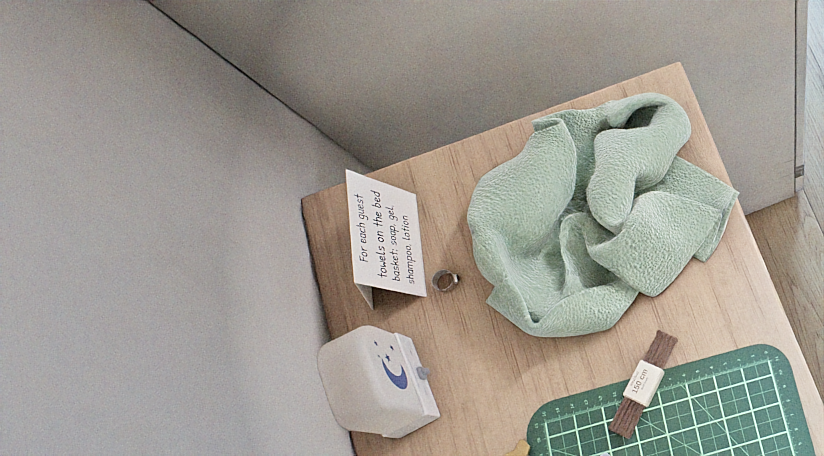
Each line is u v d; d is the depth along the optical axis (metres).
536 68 0.831
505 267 0.598
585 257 0.646
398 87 0.771
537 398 0.622
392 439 0.613
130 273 0.454
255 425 0.512
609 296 0.622
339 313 0.647
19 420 0.351
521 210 0.611
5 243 0.379
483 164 0.689
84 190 0.443
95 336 0.411
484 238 0.595
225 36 0.631
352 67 0.720
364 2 0.656
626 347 0.635
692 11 0.848
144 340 0.444
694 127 0.699
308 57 0.687
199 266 0.518
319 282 0.656
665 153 0.638
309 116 0.758
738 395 0.620
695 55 0.930
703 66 0.959
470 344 0.637
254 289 0.570
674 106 0.648
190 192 0.539
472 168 0.688
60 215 0.419
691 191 0.673
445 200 0.679
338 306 0.648
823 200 1.516
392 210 0.646
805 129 1.567
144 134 0.514
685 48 0.908
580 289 0.618
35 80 0.439
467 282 0.654
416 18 0.696
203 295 0.511
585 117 0.688
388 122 0.814
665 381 0.624
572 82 0.880
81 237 0.428
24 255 0.387
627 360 0.632
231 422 0.490
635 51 0.874
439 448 0.610
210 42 0.630
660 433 0.611
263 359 0.548
